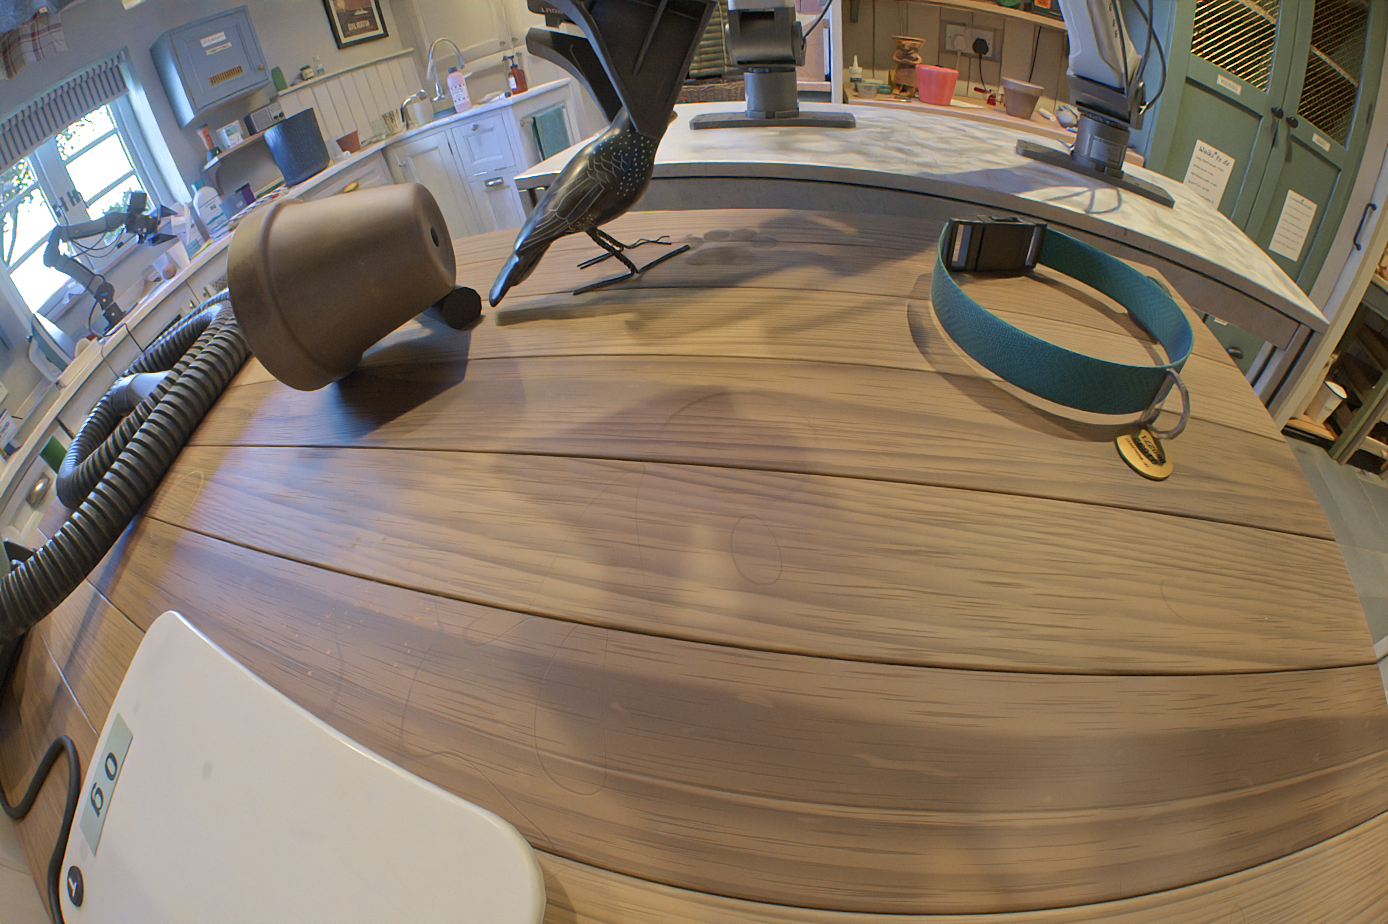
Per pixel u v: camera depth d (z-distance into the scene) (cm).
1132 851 8.1
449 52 208.6
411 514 17.6
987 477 15.6
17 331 60.2
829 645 13.0
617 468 17.7
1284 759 7.7
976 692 11.6
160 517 20.8
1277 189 56.7
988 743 10.7
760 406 18.8
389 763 10.4
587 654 13.6
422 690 13.3
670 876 9.9
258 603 15.9
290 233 16.8
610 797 11.2
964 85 102.4
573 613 14.4
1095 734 10.2
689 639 13.6
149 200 109.6
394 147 168.8
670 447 18.0
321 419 22.9
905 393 18.5
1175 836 7.9
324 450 21.1
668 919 9.3
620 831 10.6
